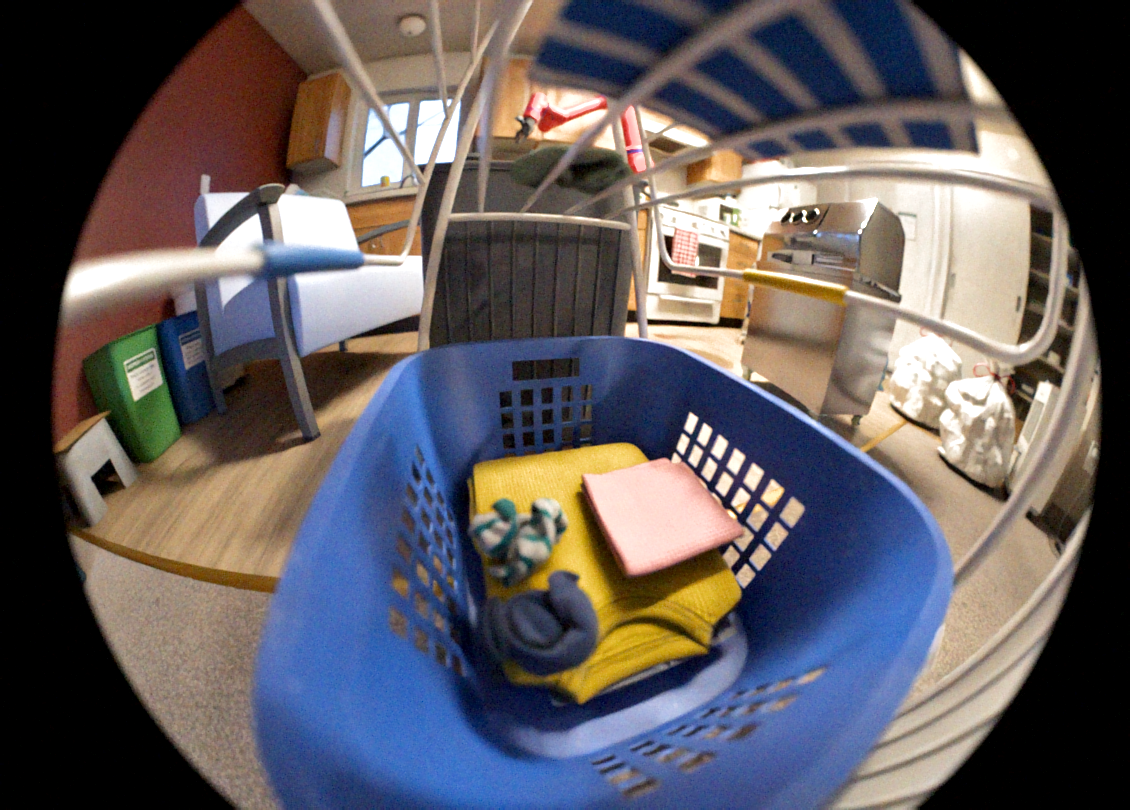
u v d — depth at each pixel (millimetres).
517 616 184
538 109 1167
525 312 529
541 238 475
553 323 552
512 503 278
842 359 640
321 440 598
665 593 273
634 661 224
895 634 71
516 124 1505
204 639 114
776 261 860
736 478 343
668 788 61
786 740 56
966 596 167
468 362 436
